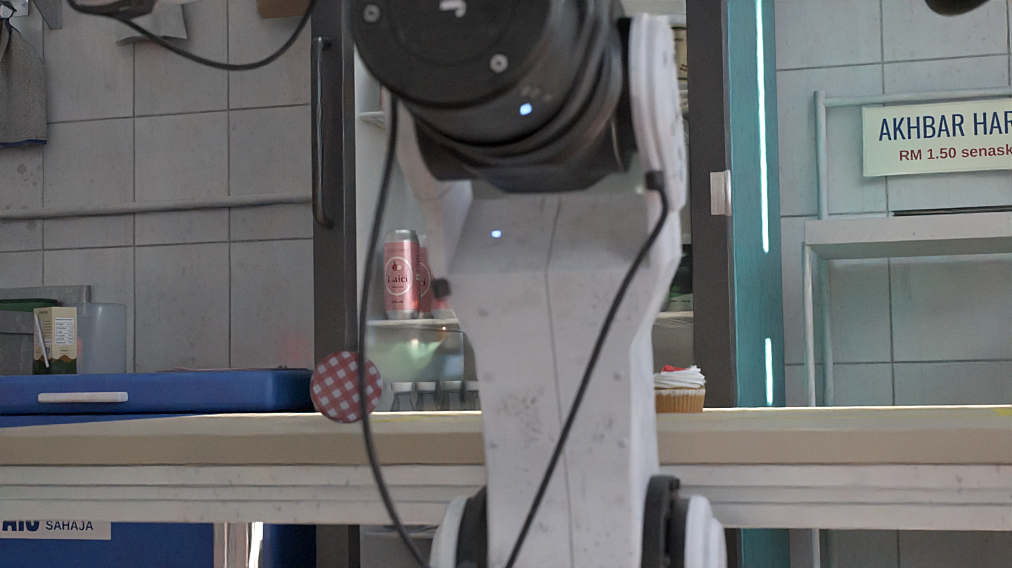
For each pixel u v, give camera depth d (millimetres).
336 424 1543
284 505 1315
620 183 2679
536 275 1013
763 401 2340
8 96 3096
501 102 788
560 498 1036
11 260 3107
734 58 2163
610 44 918
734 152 2132
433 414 1897
